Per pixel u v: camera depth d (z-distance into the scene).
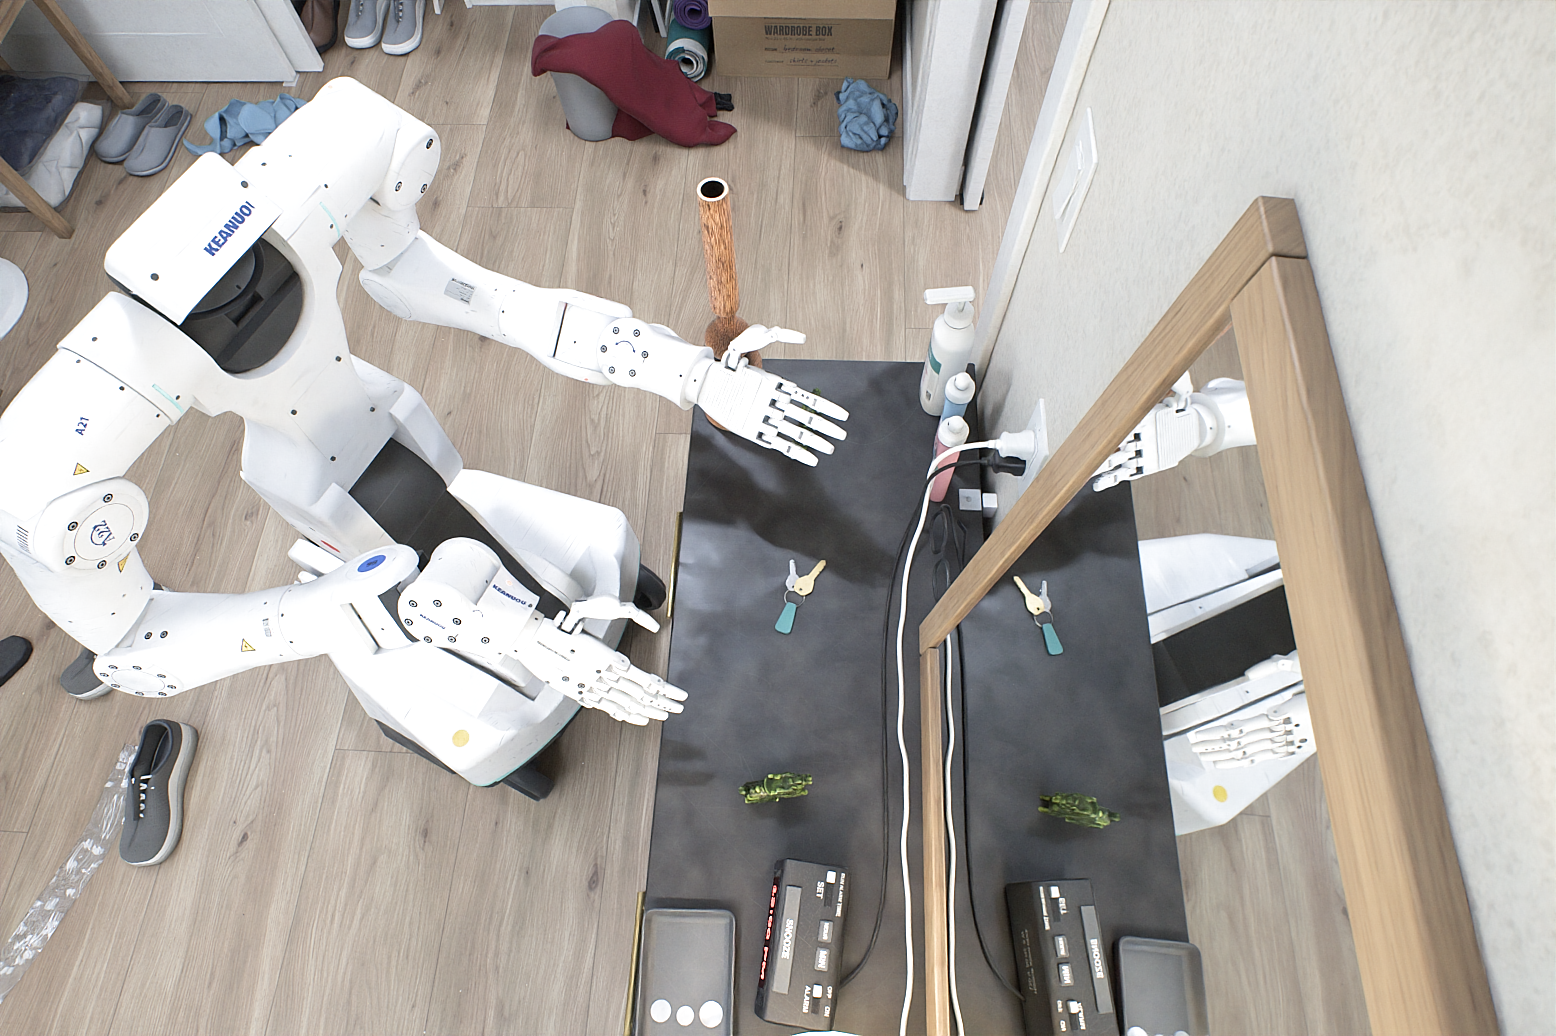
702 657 1.096
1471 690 0.328
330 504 1.049
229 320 0.819
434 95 2.704
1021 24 1.922
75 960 1.756
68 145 2.578
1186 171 0.600
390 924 1.756
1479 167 0.333
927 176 2.371
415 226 1.086
